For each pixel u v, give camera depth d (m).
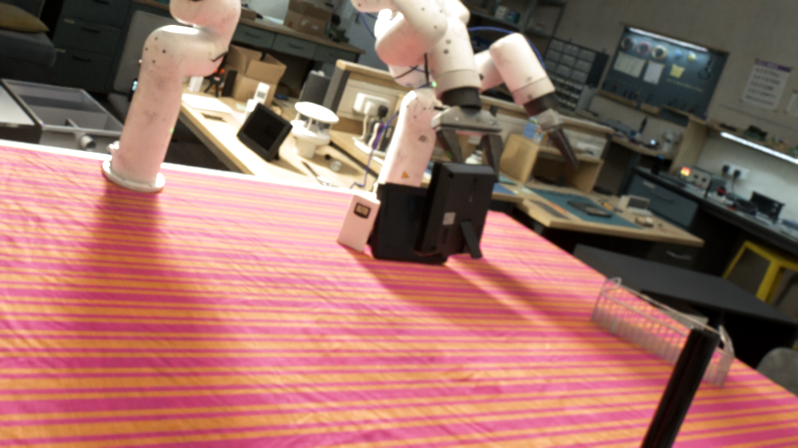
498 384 1.050
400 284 1.299
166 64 1.319
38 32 4.555
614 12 5.688
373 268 1.333
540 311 1.381
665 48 5.251
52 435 0.683
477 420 0.939
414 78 1.690
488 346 1.163
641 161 5.227
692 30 5.130
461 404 0.965
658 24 5.356
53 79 4.768
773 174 4.487
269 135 2.350
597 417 1.044
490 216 1.939
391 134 2.700
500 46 1.407
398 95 2.968
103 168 1.379
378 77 2.920
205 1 1.319
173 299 1.000
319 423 0.830
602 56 5.601
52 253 1.018
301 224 1.439
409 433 0.864
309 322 1.057
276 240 1.319
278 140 2.305
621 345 1.339
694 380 0.875
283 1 5.965
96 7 4.776
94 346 0.839
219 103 2.853
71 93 3.403
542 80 1.370
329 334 1.040
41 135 2.800
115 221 1.185
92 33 4.806
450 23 1.188
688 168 4.664
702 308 2.356
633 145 4.722
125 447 0.697
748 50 4.780
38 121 2.812
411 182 1.658
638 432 1.037
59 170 1.319
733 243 4.495
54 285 0.939
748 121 4.681
